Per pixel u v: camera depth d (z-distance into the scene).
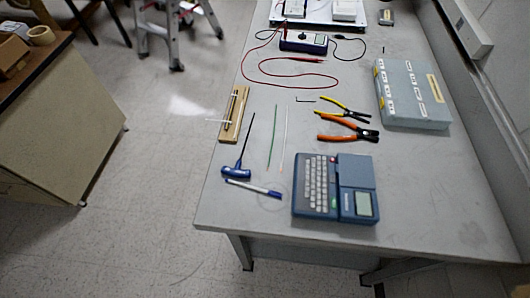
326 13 1.040
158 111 1.965
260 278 1.302
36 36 1.161
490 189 0.620
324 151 0.681
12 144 1.056
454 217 0.579
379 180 0.632
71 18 2.644
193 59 2.342
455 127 0.733
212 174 0.638
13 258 1.348
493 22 0.696
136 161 1.702
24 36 1.208
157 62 2.313
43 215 1.483
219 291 1.267
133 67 2.269
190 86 2.131
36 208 1.508
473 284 0.674
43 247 1.381
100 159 1.578
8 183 1.159
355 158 0.622
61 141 1.288
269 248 1.198
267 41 0.975
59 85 1.245
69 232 1.428
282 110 0.767
